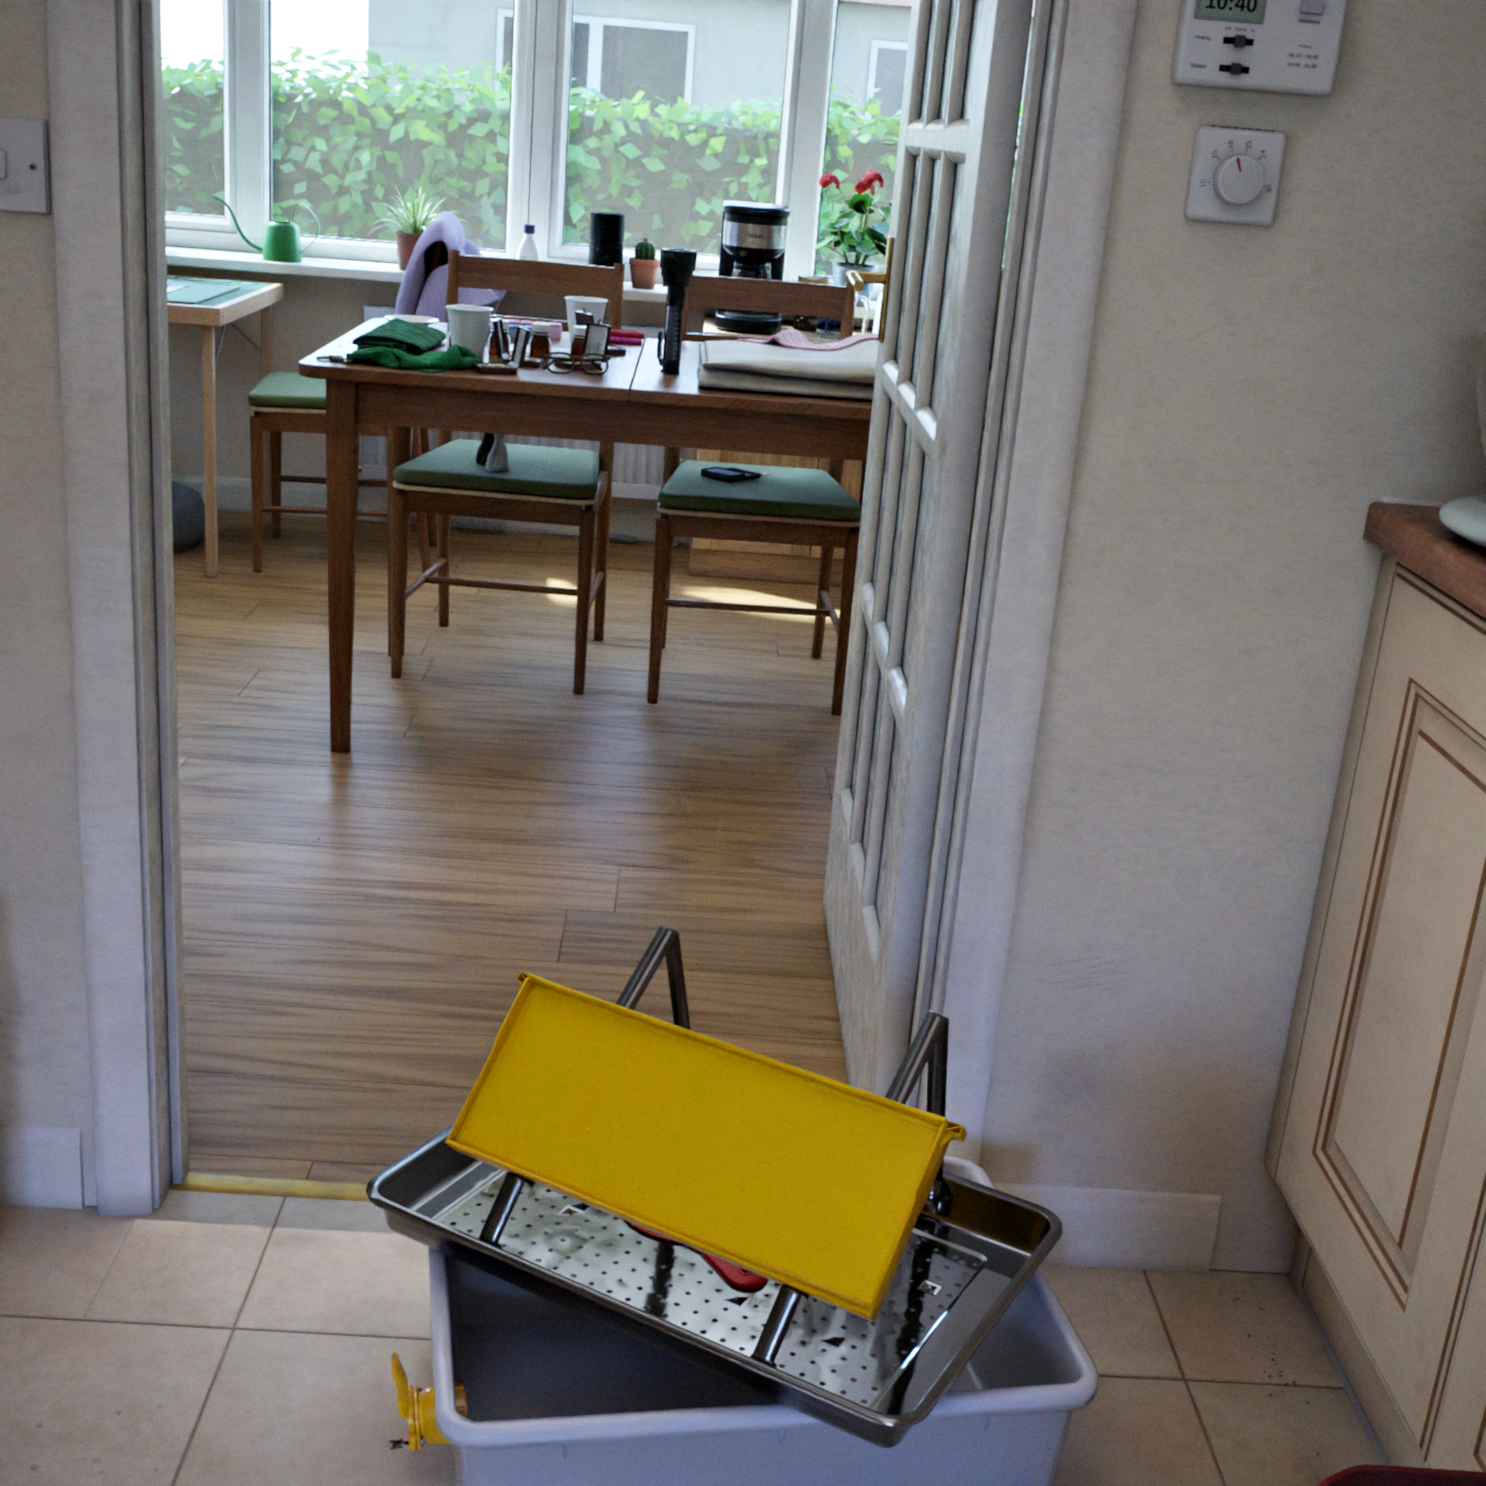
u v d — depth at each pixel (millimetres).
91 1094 1994
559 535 5454
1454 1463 1528
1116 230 1730
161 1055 2026
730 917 2940
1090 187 1700
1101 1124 2045
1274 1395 1902
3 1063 1996
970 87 2037
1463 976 1584
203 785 3307
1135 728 1893
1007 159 1827
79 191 1685
